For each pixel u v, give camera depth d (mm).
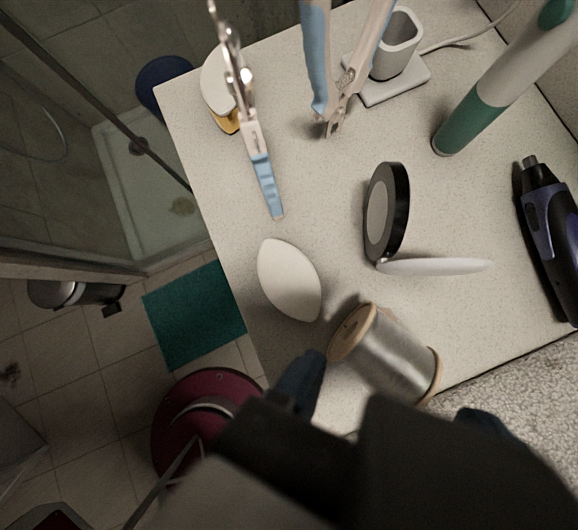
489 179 204
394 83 214
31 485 990
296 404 76
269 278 174
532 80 133
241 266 206
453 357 186
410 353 140
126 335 1059
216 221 213
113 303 1048
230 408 898
